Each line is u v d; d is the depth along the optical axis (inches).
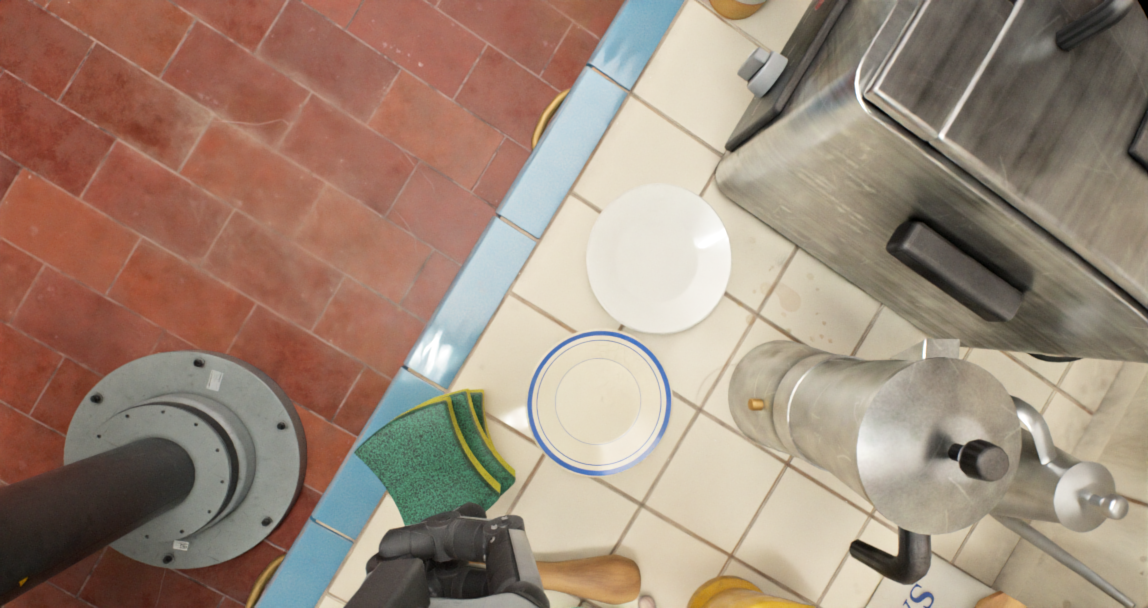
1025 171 9.30
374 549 16.27
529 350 16.45
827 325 17.43
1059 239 9.69
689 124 16.58
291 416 47.70
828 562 17.88
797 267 17.21
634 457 16.37
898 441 10.21
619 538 17.17
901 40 8.98
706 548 17.41
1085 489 13.31
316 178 48.24
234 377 46.64
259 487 47.36
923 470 10.17
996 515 16.92
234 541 47.39
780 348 15.95
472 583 8.29
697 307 16.38
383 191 48.91
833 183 12.08
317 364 49.12
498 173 49.89
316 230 48.47
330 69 47.85
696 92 16.54
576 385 16.40
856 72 9.32
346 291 49.05
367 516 16.19
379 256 49.18
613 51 16.20
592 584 15.63
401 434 13.03
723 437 17.25
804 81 12.09
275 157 47.77
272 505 47.57
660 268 16.47
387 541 8.41
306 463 49.28
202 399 45.61
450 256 49.85
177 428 42.89
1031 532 16.05
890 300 16.26
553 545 16.86
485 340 16.29
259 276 48.18
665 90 16.44
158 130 46.65
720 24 16.51
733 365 17.16
